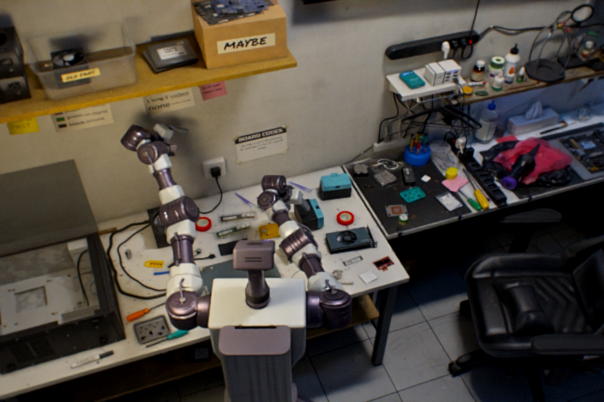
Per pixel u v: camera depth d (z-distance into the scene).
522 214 2.780
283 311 1.765
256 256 1.604
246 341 1.640
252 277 1.661
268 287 1.754
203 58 2.030
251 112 2.459
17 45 1.808
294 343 1.800
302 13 2.214
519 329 2.578
